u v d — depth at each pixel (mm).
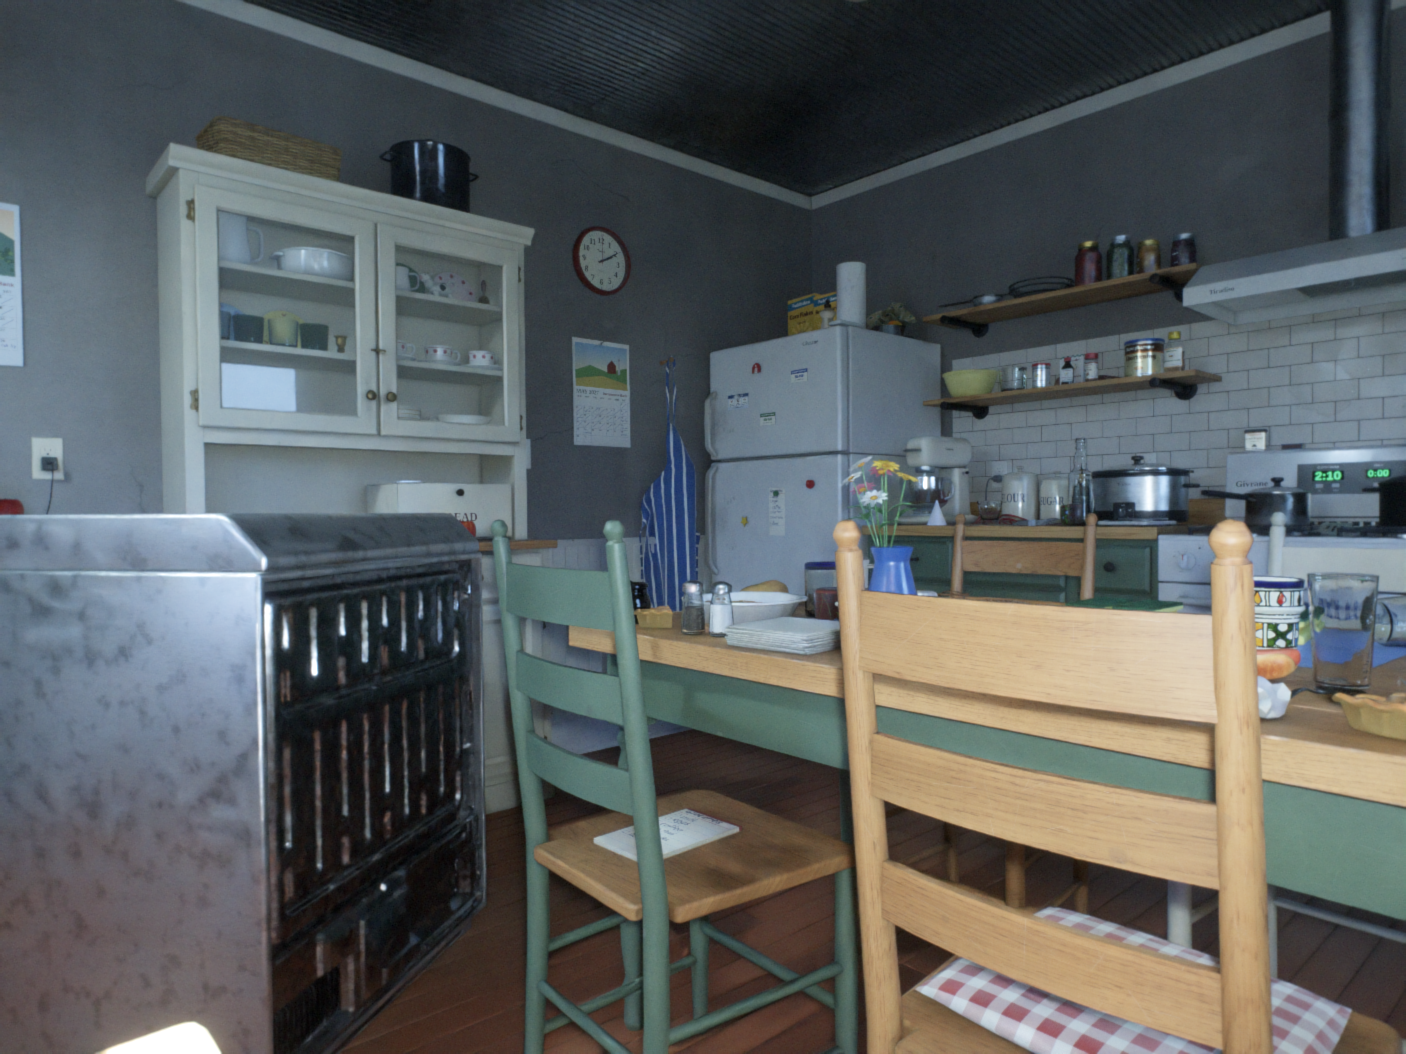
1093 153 3426
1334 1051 845
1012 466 3704
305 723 1481
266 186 2511
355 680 1617
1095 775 986
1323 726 841
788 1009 1728
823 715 1280
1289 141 2941
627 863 1312
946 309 3925
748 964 1901
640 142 3758
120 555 1431
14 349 2376
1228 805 618
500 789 2895
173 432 2488
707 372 4044
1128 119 3326
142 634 1409
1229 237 3080
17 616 1460
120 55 2536
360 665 1632
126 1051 112
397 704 1751
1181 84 3185
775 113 3552
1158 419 3265
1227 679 608
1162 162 3239
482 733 2090
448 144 2887
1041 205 3587
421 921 1848
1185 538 2602
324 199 2618
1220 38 3004
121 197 2541
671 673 1537
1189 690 629
